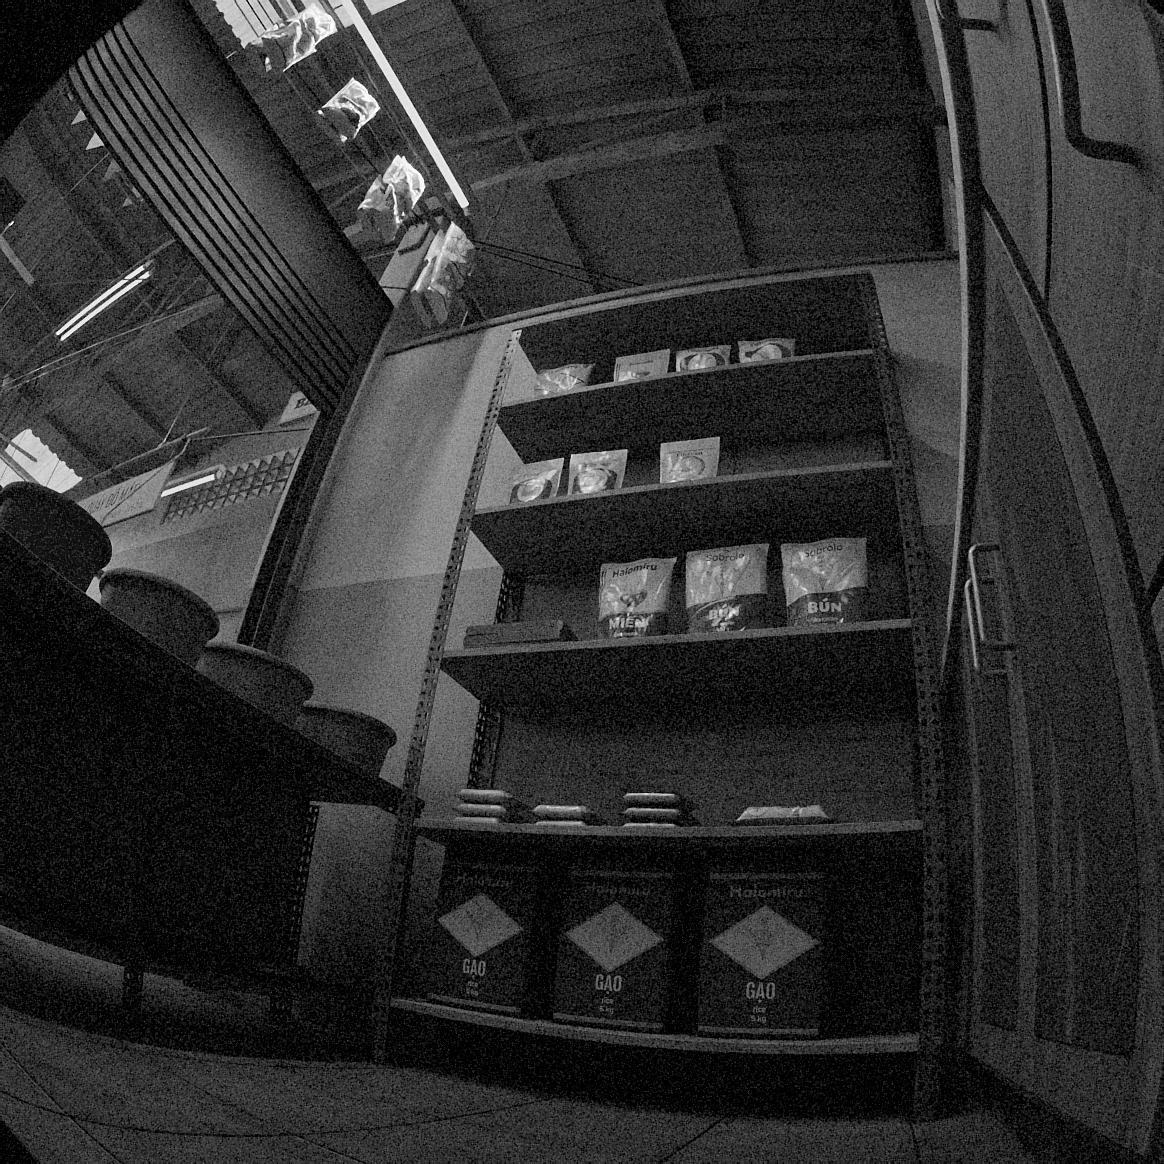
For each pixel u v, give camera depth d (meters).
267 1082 0.766
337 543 2.251
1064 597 0.492
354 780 1.381
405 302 2.813
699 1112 1.078
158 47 1.211
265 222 1.991
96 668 1.019
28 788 0.920
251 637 2.102
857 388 1.702
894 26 2.471
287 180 2.059
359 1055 1.224
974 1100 1.029
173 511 7.704
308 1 2.878
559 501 1.650
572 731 1.712
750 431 1.882
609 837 1.280
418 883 1.644
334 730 1.462
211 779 1.382
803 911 1.202
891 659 1.401
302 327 2.274
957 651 1.294
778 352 1.802
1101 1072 0.324
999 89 0.354
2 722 0.881
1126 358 0.298
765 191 3.902
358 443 2.462
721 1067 1.280
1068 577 0.476
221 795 1.404
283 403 7.605
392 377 2.591
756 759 1.558
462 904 1.374
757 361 1.680
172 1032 0.867
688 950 1.413
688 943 1.420
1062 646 0.507
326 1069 0.987
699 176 3.938
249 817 1.477
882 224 3.836
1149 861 0.311
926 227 3.613
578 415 1.877
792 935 1.187
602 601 1.614
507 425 1.925
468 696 1.839
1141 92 0.166
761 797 1.517
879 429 1.821
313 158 4.339
